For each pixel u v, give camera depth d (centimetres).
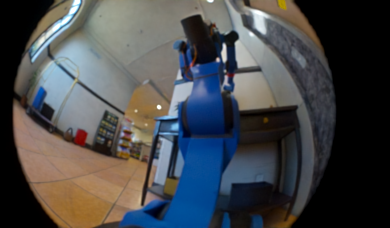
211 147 24.0
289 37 21.4
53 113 110.8
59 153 58.7
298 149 22.1
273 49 52.6
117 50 265.2
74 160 75.7
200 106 26.7
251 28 83.5
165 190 60.3
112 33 203.4
